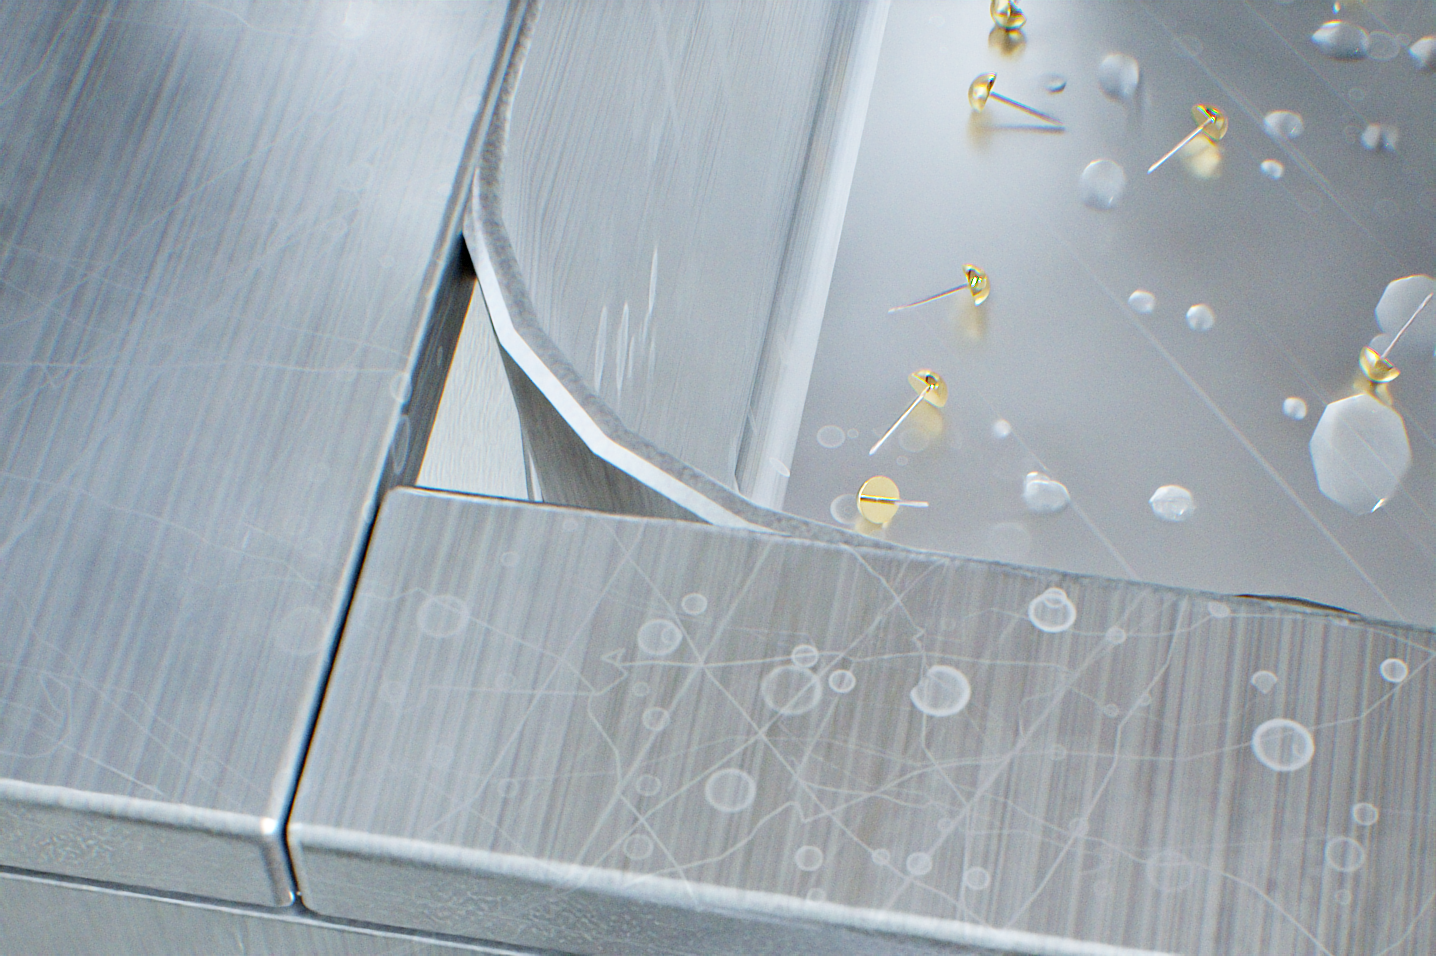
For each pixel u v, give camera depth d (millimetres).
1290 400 447
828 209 464
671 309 381
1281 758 259
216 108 295
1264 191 467
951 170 469
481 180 292
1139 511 438
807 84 457
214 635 266
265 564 269
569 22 315
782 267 452
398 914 264
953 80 478
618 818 257
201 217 289
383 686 263
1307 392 448
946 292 454
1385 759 259
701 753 260
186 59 299
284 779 259
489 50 298
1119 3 486
